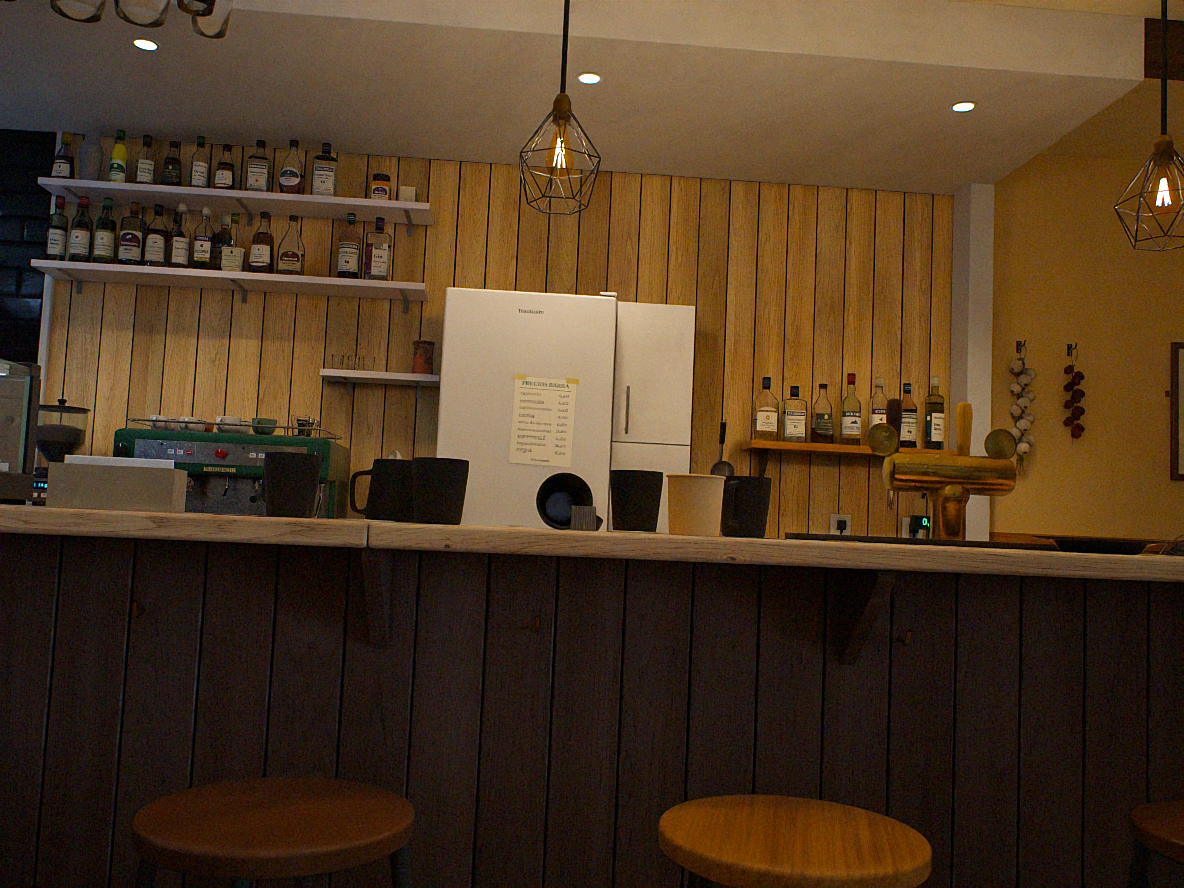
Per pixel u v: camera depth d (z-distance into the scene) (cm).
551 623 178.9
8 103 374.6
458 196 412.6
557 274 413.4
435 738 176.1
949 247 426.7
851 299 422.0
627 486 177.1
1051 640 185.5
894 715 182.4
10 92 364.3
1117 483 425.1
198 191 382.8
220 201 390.8
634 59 316.7
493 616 178.3
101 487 160.6
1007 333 426.0
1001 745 183.5
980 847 181.9
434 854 174.7
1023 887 182.0
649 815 177.9
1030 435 423.7
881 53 309.8
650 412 359.6
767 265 420.2
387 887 173.8
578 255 414.7
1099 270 431.0
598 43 307.2
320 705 175.0
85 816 170.9
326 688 175.3
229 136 398.0
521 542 156.2
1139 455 426.7
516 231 413.3
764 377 405.8
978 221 411.6
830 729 181.4
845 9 309.9
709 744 179.6
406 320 407.4
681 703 179.7
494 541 155.9
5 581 172.5
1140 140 413.9
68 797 170.9
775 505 413.5
